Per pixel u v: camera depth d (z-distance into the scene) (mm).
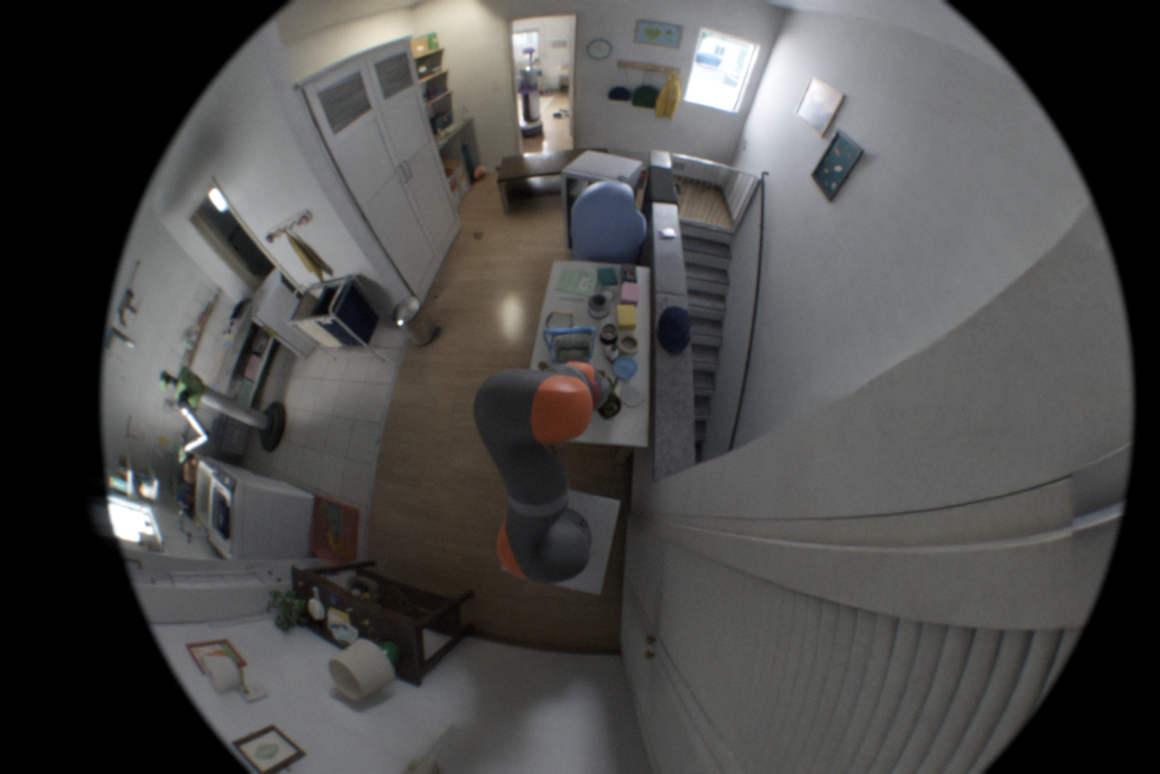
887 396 186
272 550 919
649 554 1012
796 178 1586
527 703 841
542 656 1331
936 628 76
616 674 1202
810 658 186
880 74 429
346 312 1490
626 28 1273
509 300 2287
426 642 1134
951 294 612
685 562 624
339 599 780
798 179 1565
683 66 1662
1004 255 298
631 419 1266
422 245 1998
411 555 1576
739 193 2621
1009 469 63
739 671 294
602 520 1087
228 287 1027
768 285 2207
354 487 1660
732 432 2670
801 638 213
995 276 369
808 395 1687
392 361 2023
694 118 2277
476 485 1798
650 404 1411
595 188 1356
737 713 250
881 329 1059
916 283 796
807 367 1707
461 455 1851
